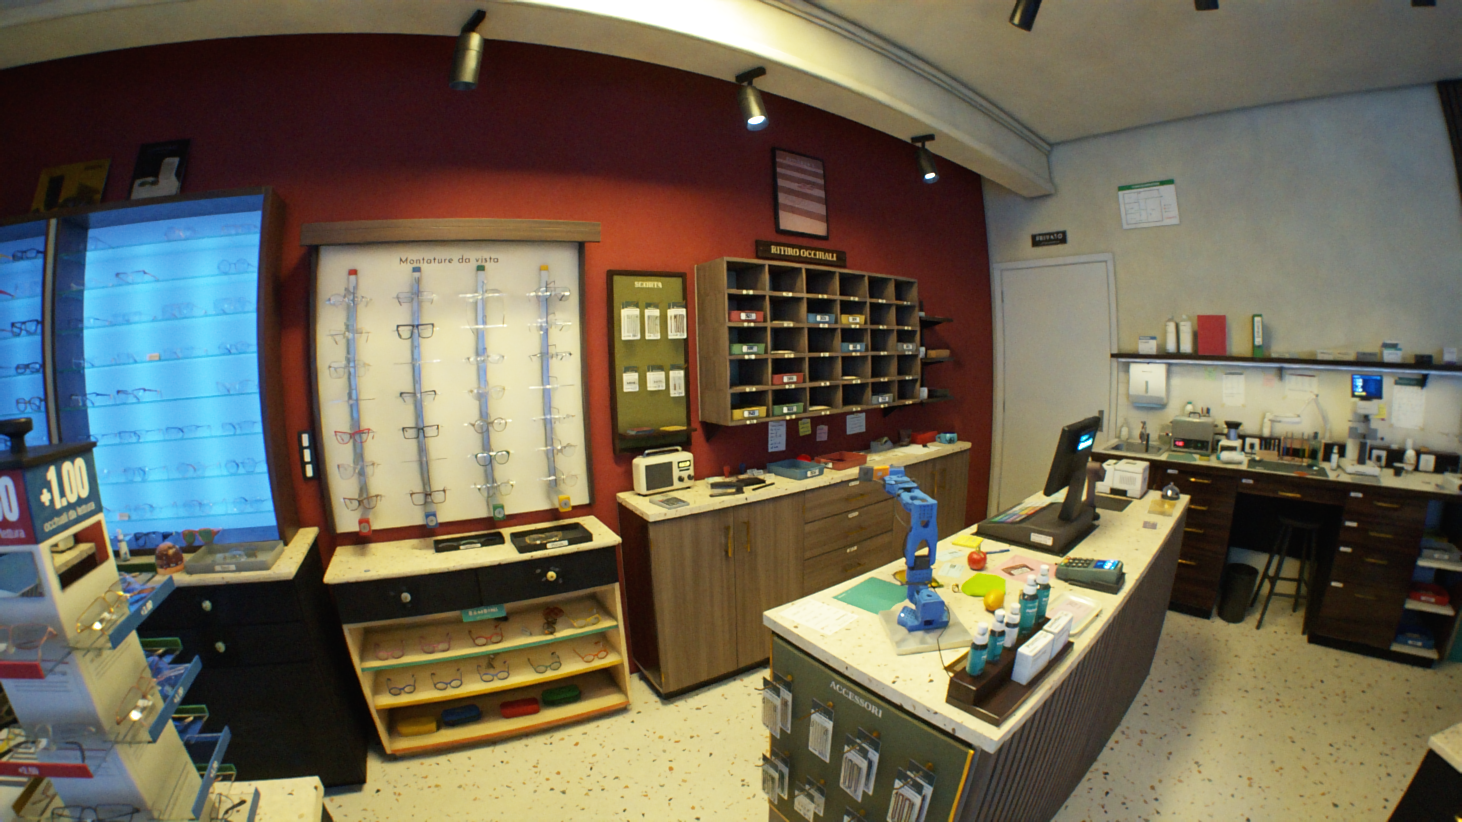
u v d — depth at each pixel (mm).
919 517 1002
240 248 1278
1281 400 1845
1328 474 1386
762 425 2559
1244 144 1824
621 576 2205
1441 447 976
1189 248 2286
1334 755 737
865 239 2883
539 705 1827
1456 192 768
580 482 2074
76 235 826
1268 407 1920
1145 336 2509
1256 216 1862
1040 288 3294
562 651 1937
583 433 2073
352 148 1496
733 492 2129
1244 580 1736
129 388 1051
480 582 1584
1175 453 2247
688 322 2317
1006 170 2752
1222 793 879
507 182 1849
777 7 1732
